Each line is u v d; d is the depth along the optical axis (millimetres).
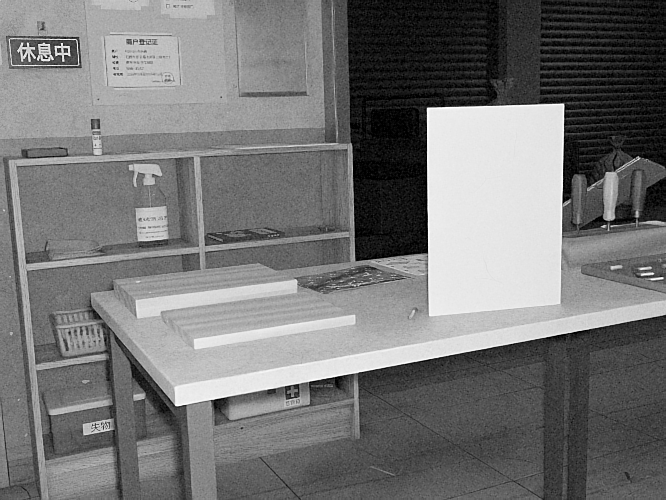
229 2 2530
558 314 1308
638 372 3308
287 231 2635
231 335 1194
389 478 2419
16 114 2305
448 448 2621
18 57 2265
